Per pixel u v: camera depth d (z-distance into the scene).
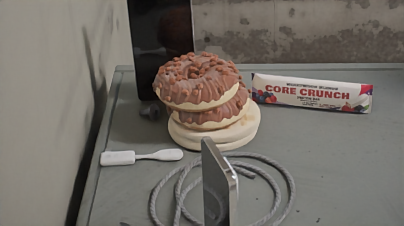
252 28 2.261
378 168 0.913
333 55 2.298
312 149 0.947
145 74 1.015
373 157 0.929
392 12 2.204
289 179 0.900
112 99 1.047
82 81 1.001
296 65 1.090
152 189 0.905
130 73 1.094
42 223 0.807
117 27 1.239
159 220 0.864
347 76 1.064
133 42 0.987
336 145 0.951
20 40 0.745
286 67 1.088
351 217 0.852
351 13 2.214
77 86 0.974
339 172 0.912
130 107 1.032
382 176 0.902
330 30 2.250
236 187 0.705
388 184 0.890
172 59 1.004
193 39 0.989
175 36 0.984
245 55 2.316
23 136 0.751
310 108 1.012
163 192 0.900
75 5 0.965
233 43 2.294
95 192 0.905
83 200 0.894
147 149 0.962
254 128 0.956
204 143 0.745
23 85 0.753
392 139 0.954
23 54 0.754
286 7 2.215
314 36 2.265
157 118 1.009
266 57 2.315
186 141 0.954
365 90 0.976
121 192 0.903
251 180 0.909
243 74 1.079
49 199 0.837
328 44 2.278
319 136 0.966
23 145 0.750
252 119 0.962
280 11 2.224
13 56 0.723
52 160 0.853
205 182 0.775
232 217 0.724
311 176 0.909
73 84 0.954
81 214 0.876
